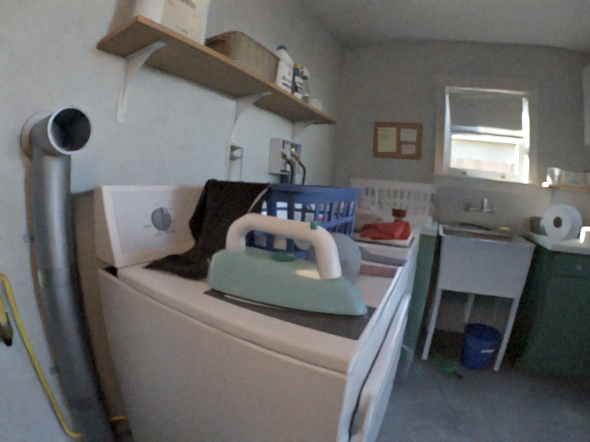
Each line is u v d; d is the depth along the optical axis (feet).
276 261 1.532
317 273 1.453
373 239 3.473
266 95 3.913
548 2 3.621
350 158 7.857
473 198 6.487
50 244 1.724
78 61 1.930
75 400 1.865
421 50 6.662
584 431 2.733
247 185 2.202
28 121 1.644
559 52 4.990
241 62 3.008
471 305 5.701
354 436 1.388
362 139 7.658
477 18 4.949
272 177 5.241
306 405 1.193
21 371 1.632
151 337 1.712
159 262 2.042
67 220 1.863
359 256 1.888
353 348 1.158
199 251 2.317
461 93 6.316
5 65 1.373
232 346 1.360
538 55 5.272
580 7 3.355
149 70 2.656
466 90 6.215
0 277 1.445
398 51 6.942
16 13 1.315
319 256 1.435
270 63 3.503
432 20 5.491
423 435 3.464
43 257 1.704
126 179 2.650
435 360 5.566
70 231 1.918
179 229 2.458
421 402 4.248
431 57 6.571
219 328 1.390
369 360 1.502
